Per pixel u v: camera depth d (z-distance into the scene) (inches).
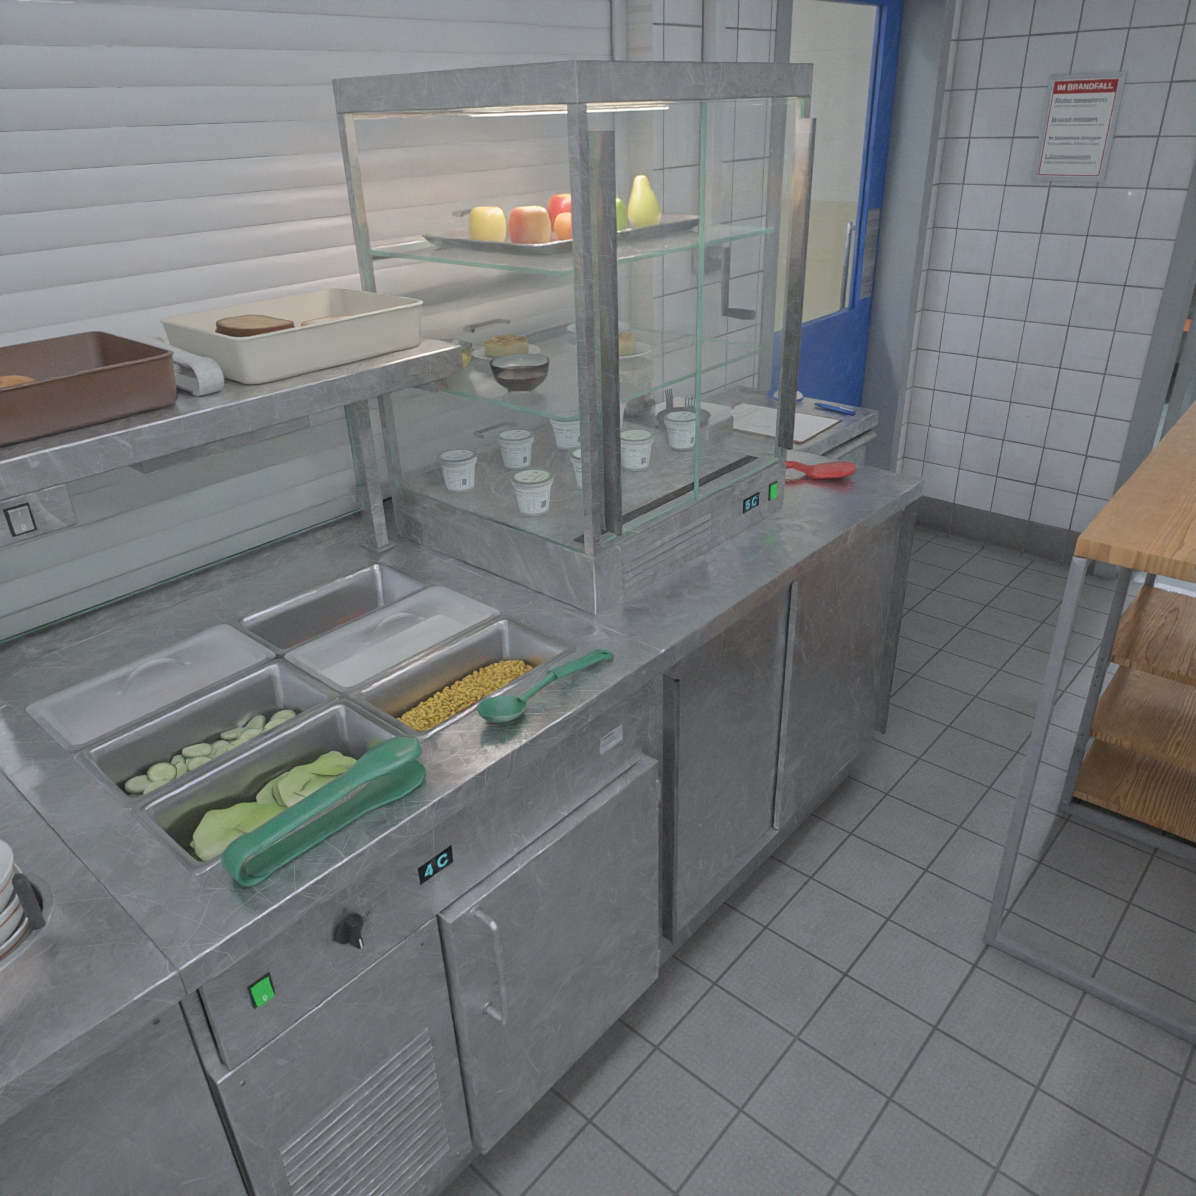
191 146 60.68
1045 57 120.82
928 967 78.52
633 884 63.82
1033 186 127.29
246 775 49.67
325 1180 49.53
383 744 46.42
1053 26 119.01
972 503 149.86
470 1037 54.34
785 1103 68.28
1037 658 120.74
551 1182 63.80
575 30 81.64
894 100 129.94
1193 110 112.68
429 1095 54.17
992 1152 64.64
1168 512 65.71
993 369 139.86
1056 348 132.87
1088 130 120.48
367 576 69.59
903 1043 72.30
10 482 41.99
